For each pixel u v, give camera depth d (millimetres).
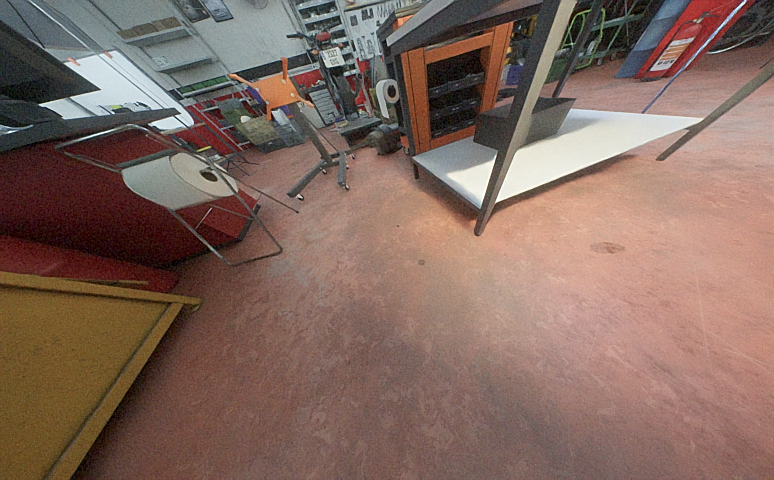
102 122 689
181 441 523
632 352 457
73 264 780
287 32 3337
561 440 384
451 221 957
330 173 1907
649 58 1861
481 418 431
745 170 787
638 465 345
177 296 832
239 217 1345
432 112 1195
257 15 3081
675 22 1701
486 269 711
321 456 442
